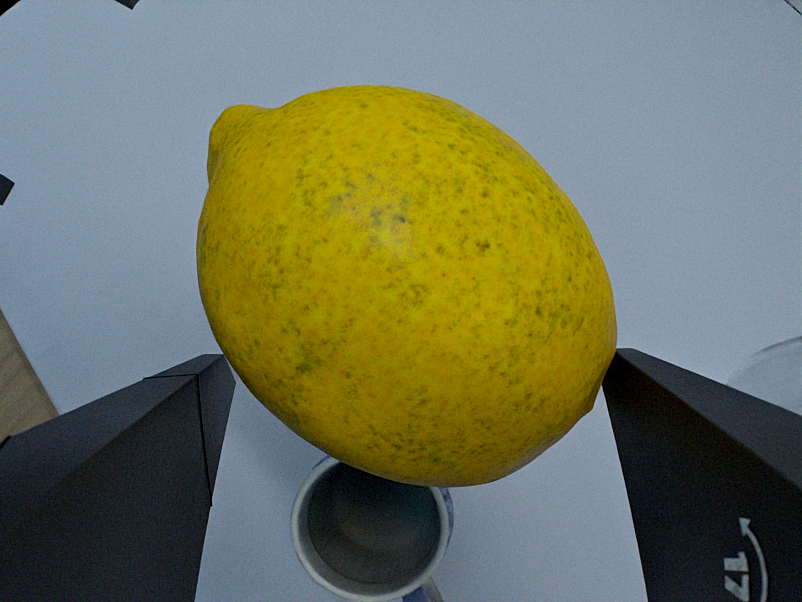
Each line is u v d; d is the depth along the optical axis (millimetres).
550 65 457
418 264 87
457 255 88
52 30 479
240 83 453
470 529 360
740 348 392
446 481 106
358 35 466
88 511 65
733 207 423
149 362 390
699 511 78
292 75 454
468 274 88
